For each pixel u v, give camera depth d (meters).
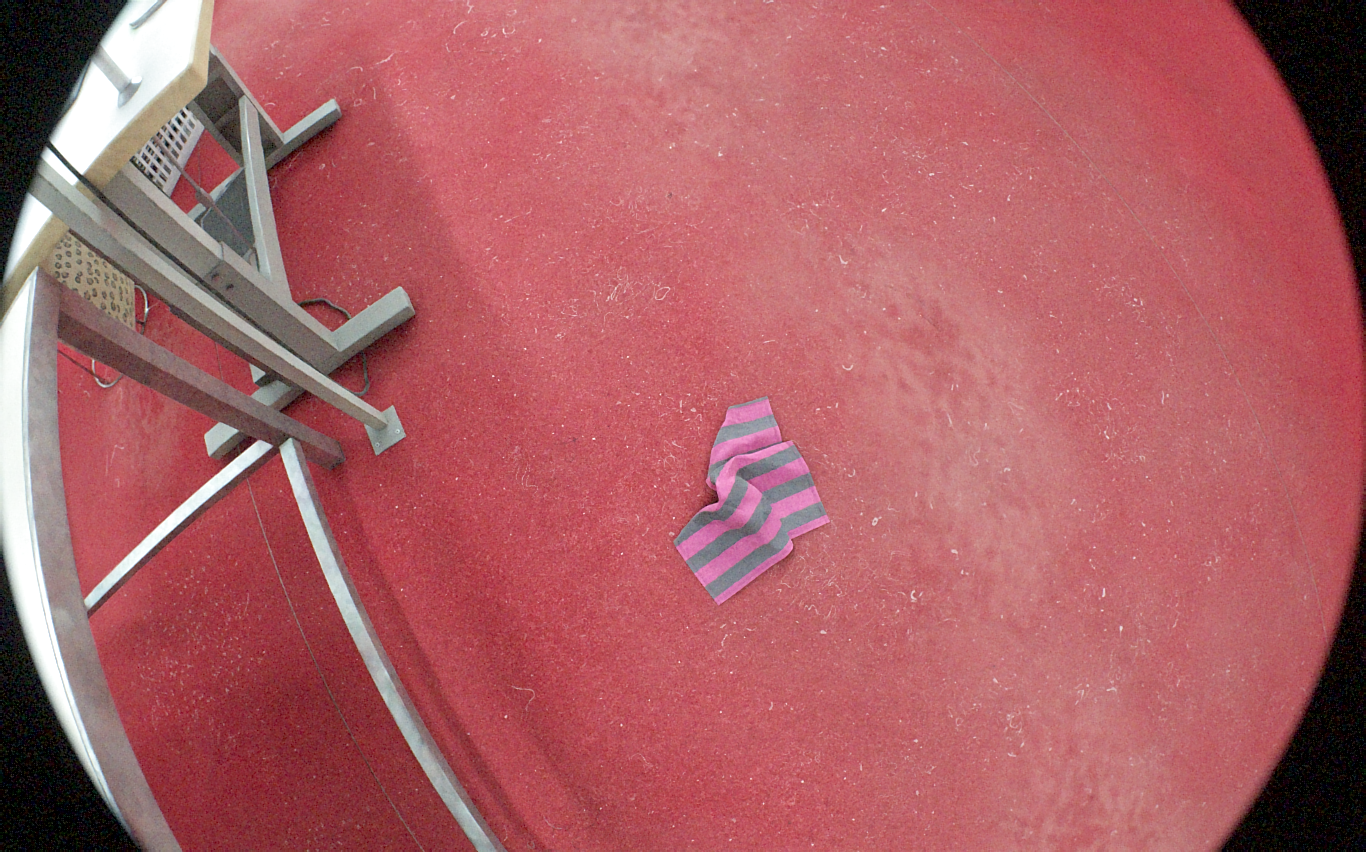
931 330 1.092
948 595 0.968
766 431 1.045
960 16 1.338
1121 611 0.933
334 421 1.093
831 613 0.972
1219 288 1.101
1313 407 1.003
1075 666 0.914
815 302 1.113
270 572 1.018
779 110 1.238
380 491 1.053
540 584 1.003
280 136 1.231
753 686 0.947
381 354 1.124
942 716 0.913
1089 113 1.243
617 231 1.168
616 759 0.921
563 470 1.052
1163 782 0.816
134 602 1.000
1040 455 1.022
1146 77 1.300
